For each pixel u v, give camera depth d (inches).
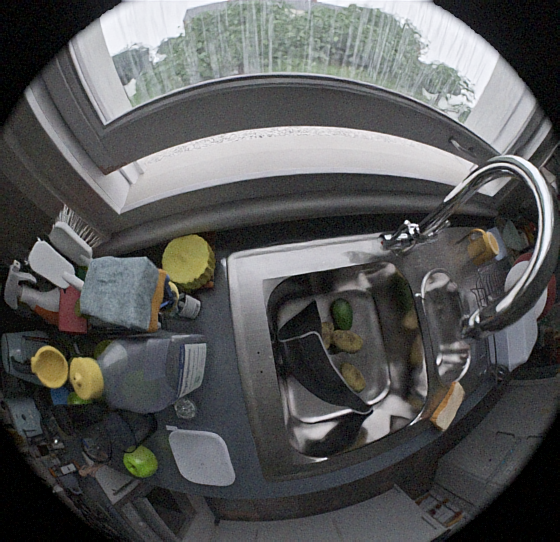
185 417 10.09
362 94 6.82
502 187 10.74
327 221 15.90
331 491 29.94
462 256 15.39
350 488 29.83
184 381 8.14
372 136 16.37
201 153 13.57
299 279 15.25
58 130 2.92
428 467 28.30
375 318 19.19
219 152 13.37
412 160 13.20
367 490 28.64
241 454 9.75
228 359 12.24
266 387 11.56
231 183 11.06
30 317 9.16
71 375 2.89
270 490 8.43
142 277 5.70
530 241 14.25
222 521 22.56
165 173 11.89
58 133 3.03
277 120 8.62
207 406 11.01
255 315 13.18
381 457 9.21
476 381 10.45
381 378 17.14
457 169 14.81
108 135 5.89
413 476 27.96
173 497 17.19
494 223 16.78
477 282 14.36
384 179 12.33
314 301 19.48
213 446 9.61
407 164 12.85
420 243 11.98
